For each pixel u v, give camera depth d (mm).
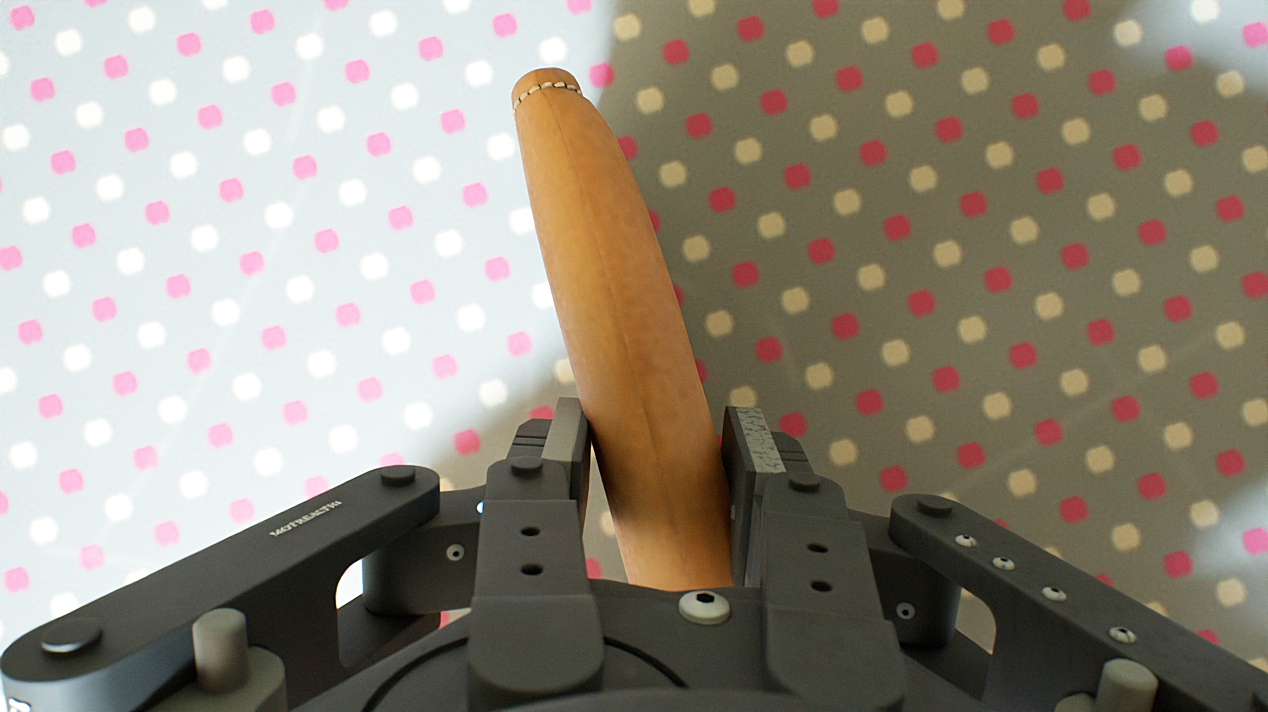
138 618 89
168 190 277
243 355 274
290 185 276
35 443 274
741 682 86
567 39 275
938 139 271
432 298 273
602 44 275
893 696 72
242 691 91
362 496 120
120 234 276
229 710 88
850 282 270
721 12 274
